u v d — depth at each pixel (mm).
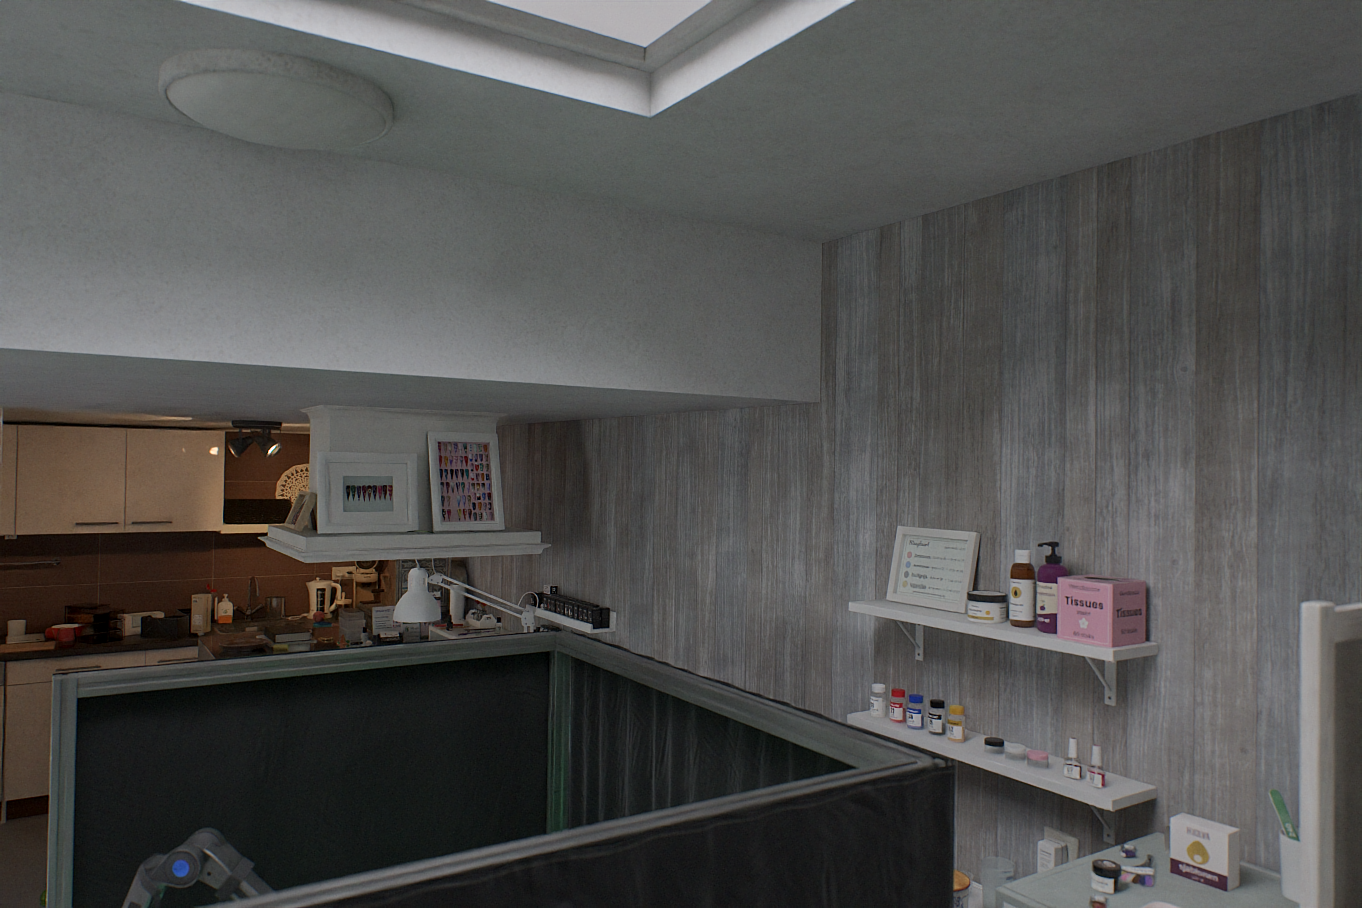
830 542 2688
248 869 1593
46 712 4937
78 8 1384
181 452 5502
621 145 1937
